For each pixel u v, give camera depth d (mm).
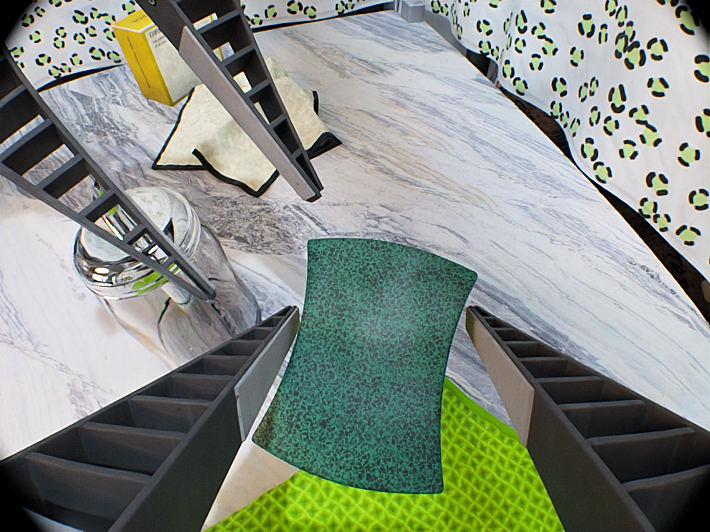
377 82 437
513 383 96
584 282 277
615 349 246
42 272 289
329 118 397
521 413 90
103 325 261
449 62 465
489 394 232
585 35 318
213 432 77
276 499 184
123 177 352
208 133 334
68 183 97
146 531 50
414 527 180
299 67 461
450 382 227
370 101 414
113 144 383
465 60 469
